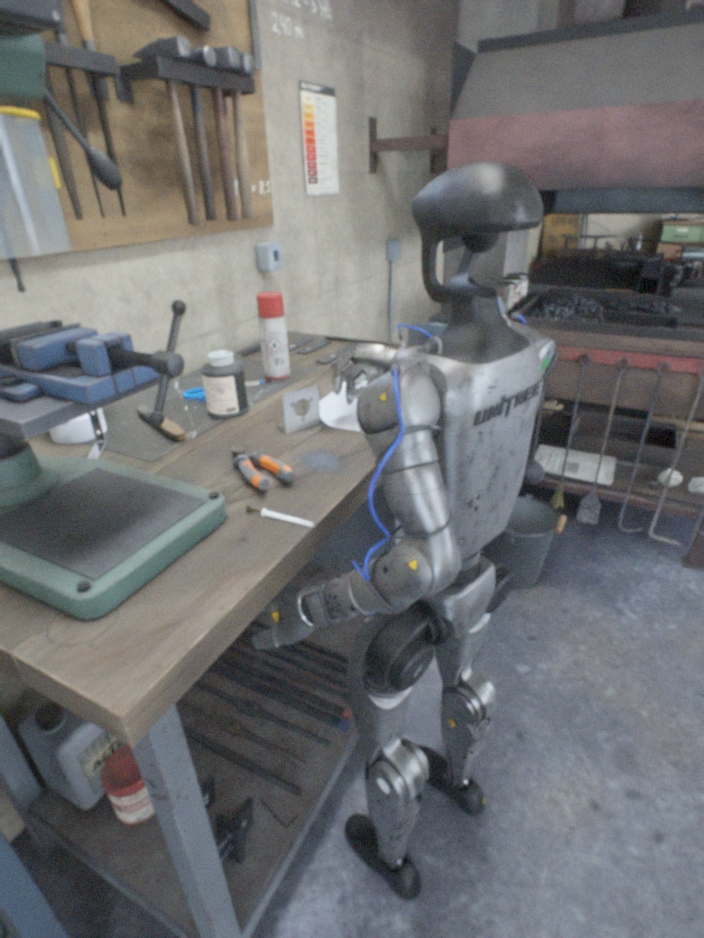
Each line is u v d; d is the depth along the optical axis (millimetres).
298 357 1481
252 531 746
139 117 1105
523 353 651
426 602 819
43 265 1011
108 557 637
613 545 2119
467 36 2442
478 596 819
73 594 587
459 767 1212
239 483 867
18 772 1087
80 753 1049
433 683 1564
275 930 1060
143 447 993
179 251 1292
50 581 607
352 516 1239
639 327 1863
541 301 2370
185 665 560
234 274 1480
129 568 625
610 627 1738
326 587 701
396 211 2292
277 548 709
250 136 1399
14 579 637
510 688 1542
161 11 1100
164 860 1028
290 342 1624
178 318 521
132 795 1045
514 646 1679
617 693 1518
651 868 1137
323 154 1725
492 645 1685
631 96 1498
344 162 1853
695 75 1452
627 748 1373
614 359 1796
